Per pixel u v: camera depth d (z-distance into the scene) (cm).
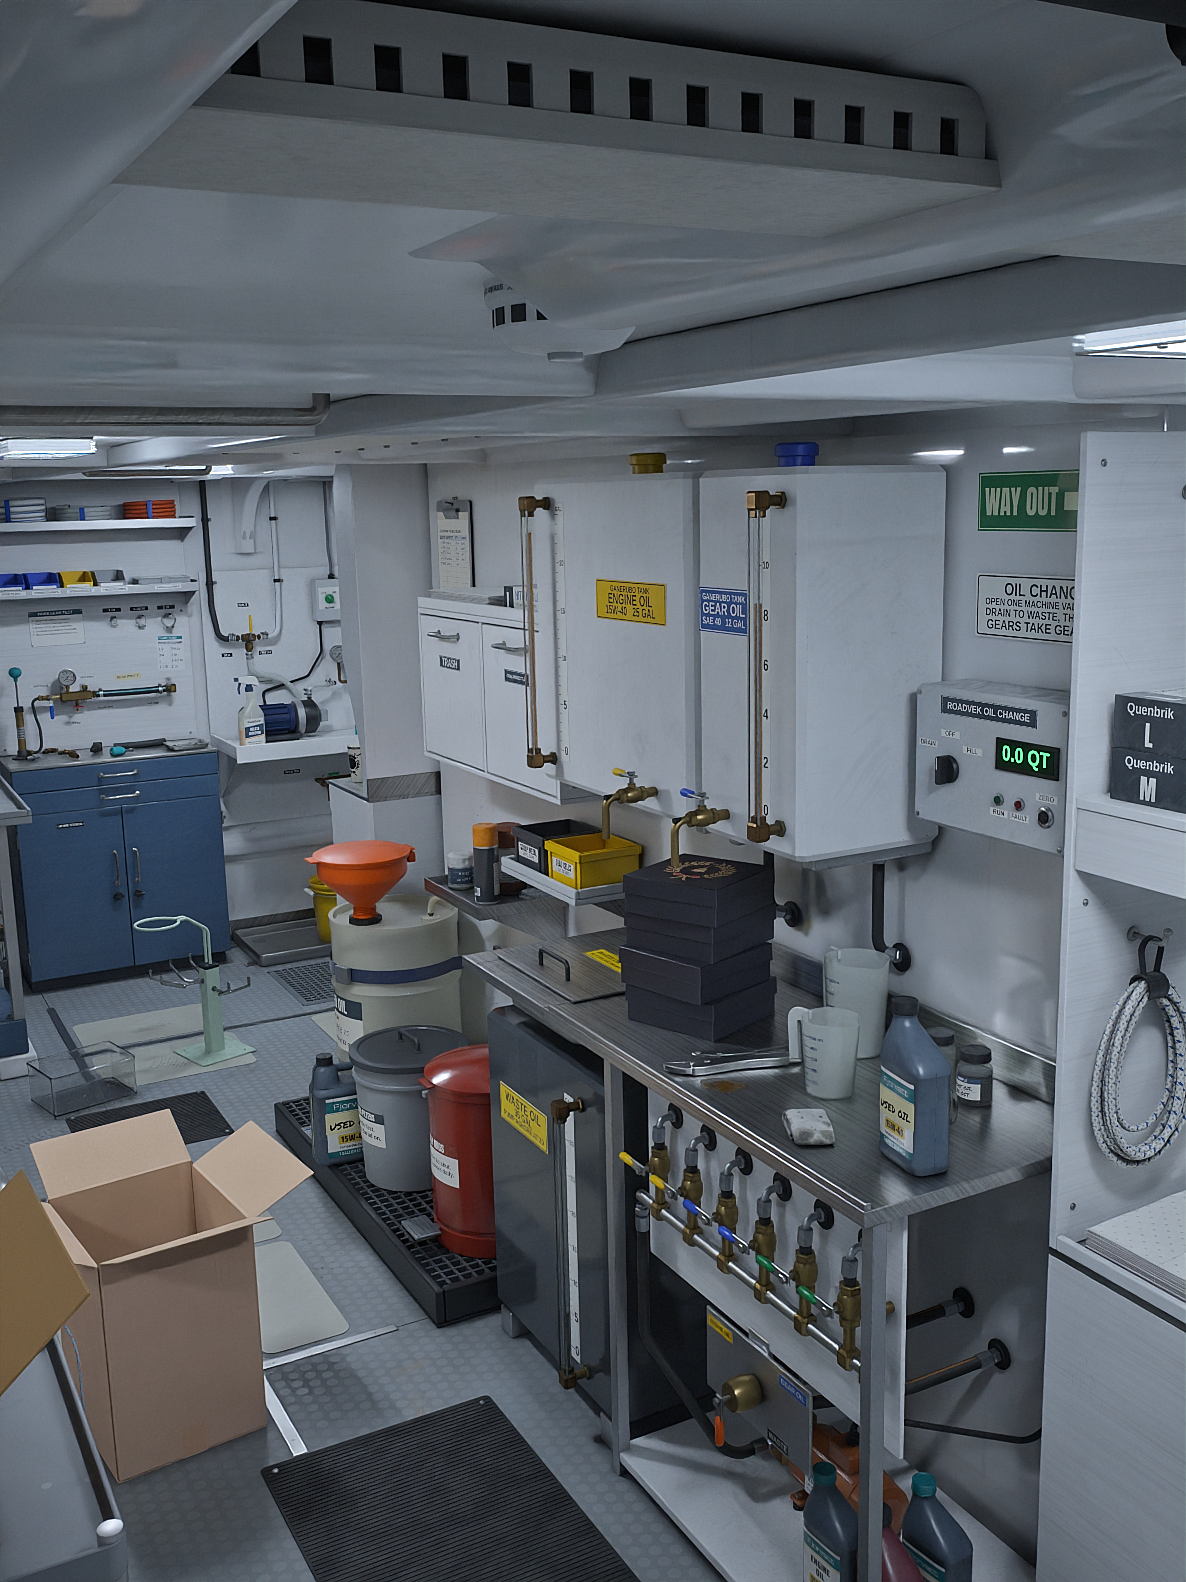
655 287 72.2
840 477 229.7
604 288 76.1
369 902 413.6
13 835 562.3
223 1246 287.9
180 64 31.0
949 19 45.1
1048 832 215.0
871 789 242.5
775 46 47.4
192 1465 287.7
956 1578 229.8
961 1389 264.4
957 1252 261.2
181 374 123.8
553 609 304.1
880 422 253.8
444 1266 343.9
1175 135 45.2
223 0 27.1
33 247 53.8
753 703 244.4
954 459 239.7
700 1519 261.9
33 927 560.8
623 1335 276.8
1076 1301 211.3
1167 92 44.9
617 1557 259.8
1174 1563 200.5
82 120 35.3
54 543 572.4
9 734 575.7
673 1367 272.4
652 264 71.6
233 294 100.6
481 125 42.4
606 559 282.3
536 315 94.5
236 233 78.0
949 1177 210.6
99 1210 306.8
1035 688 227.8
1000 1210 250.1
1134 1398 203.6
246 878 631.9
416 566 436.8
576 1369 299.5
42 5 27.6
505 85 42.7
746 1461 277.4
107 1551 139.2
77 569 578.0
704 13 44.0
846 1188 205.3
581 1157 286.4
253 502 592.6
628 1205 278.2
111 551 582.9
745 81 46.4
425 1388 311.0
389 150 43.8
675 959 266.3
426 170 46.6
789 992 290.0
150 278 92.7
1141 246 64.6
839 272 63.1
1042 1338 244.6
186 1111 455.0
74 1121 449.7
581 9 43.4
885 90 48.9
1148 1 30.3
